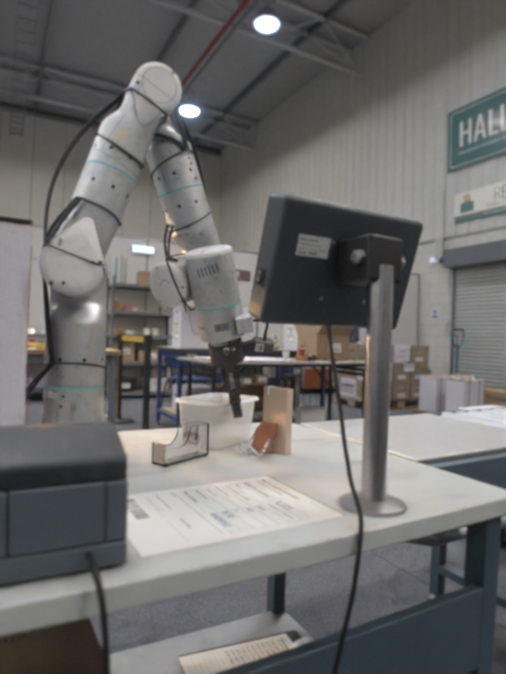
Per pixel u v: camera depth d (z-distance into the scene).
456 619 0.735
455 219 9.601
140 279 7.120
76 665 0.742
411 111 10.741
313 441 1.151
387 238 0.701
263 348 1.020
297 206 0.694
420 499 0.743
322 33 12.117
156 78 0.922
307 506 0.698
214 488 0.768
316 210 0.711
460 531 0.839
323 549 0.581
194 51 13.103
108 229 0.926
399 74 11.139
